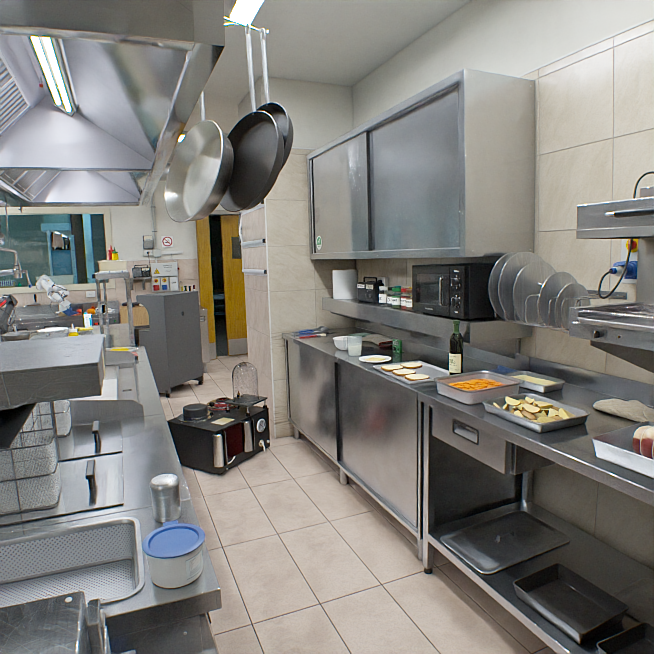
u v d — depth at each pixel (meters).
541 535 2.210
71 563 1.130
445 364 2.774
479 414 1.897
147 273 6.921
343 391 3.134
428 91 2.424
